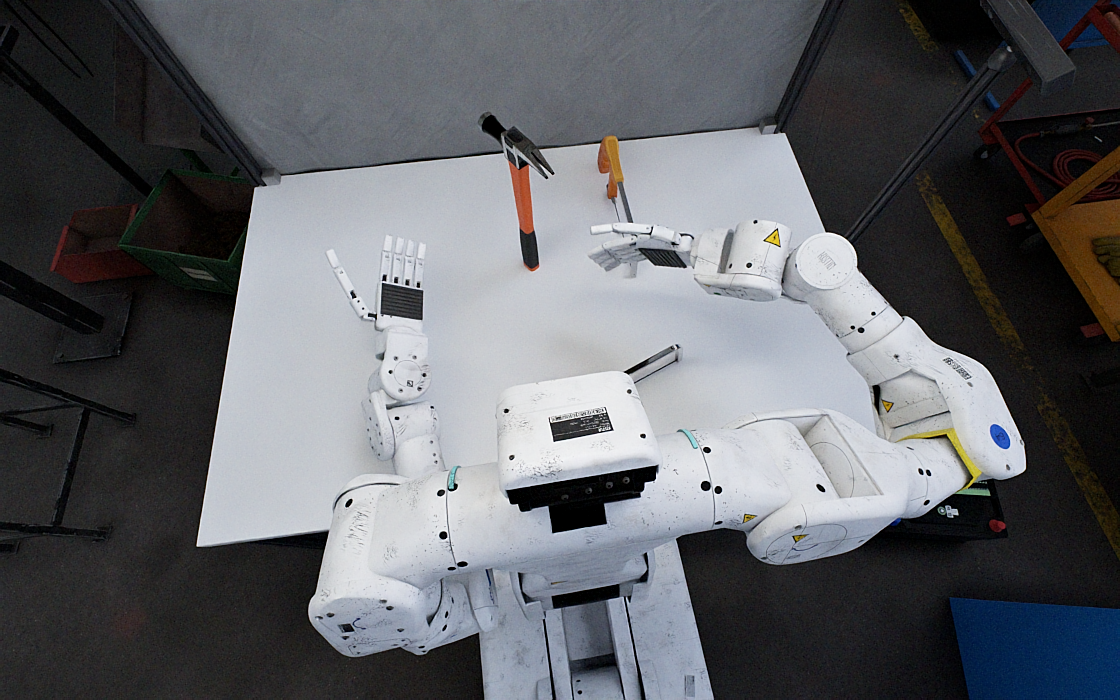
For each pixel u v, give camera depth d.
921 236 2.064
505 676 1.136
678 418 0.925
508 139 0.749
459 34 0.932
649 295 1.032
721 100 1.140
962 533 1.438
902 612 1.512
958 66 2.469
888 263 2.013
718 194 1.136
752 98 1.144
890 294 1.956
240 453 0.909
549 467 0.362
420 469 0.779
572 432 0.383
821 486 0.499
